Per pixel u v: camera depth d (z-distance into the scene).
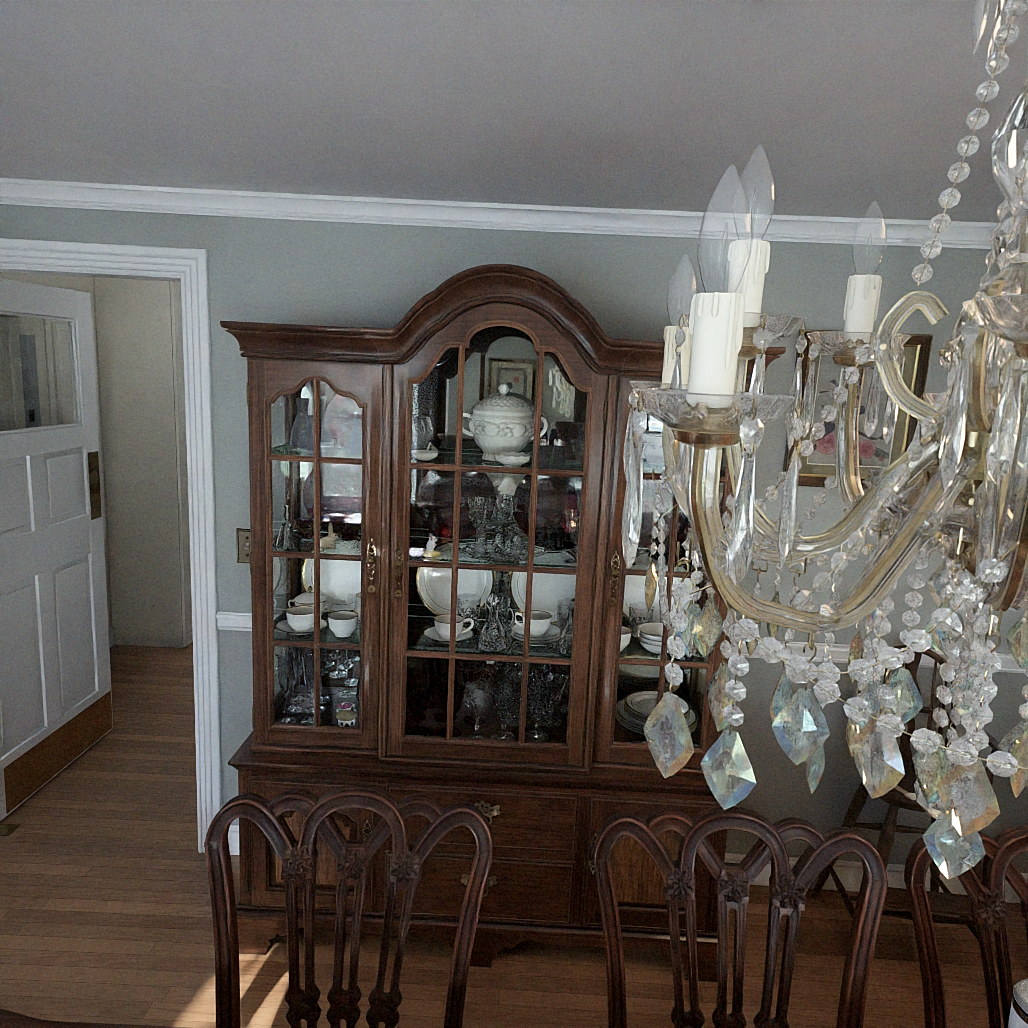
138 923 2.552
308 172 2.136
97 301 4.516
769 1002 1.451
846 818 2.689
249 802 1.474
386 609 2.255
